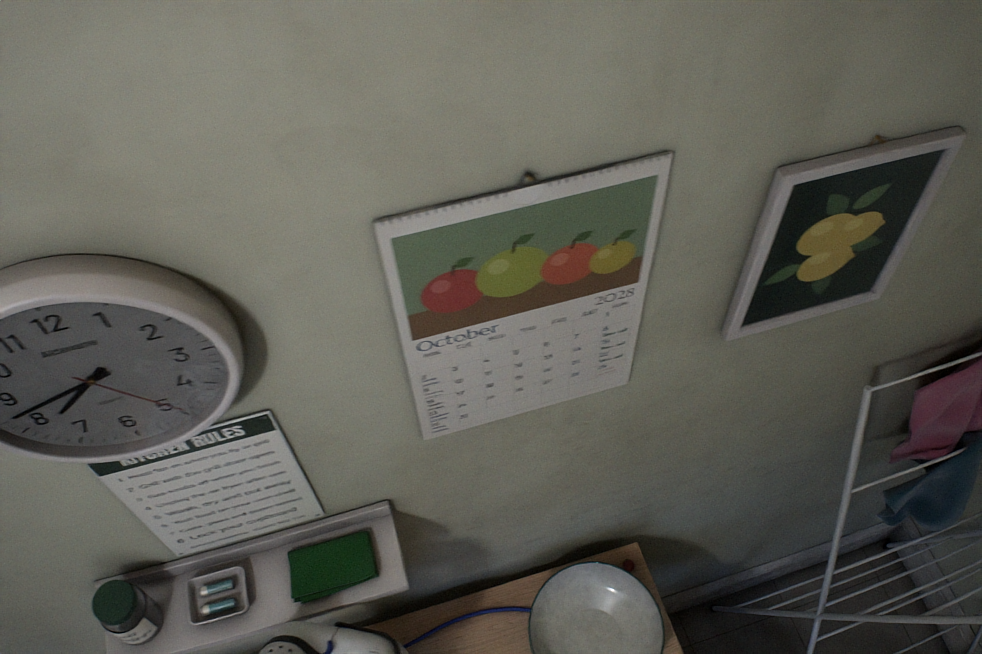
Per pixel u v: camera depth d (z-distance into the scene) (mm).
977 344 1396
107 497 944
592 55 645
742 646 2164
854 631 2172
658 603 1520
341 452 1023
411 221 723
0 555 979
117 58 527
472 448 1123
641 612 1481
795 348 1178
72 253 644
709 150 778
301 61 573
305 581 1115
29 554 997
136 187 614
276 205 670
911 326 1243
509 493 1284
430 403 981
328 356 855
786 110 765
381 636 1045
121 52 524
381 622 1513
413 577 1451
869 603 2217
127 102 555
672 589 2084
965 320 1293
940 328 1285
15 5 471
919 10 709
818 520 1985
